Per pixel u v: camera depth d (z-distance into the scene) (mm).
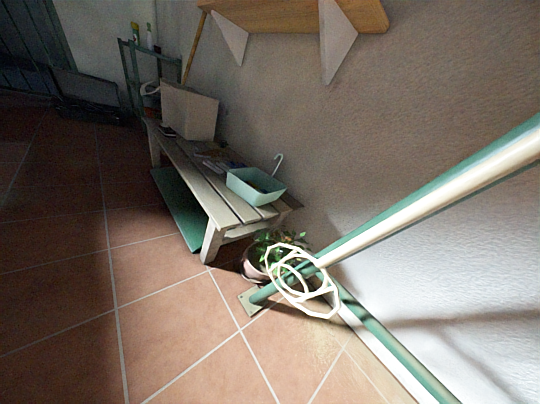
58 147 1097
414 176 427
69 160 1024
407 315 517
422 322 490
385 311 566
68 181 882
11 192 731
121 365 427
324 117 570
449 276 421
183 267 687
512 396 386
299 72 601
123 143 1414
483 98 322
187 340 505
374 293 581
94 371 407
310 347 588
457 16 323
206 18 961
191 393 424
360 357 610
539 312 331
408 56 385
